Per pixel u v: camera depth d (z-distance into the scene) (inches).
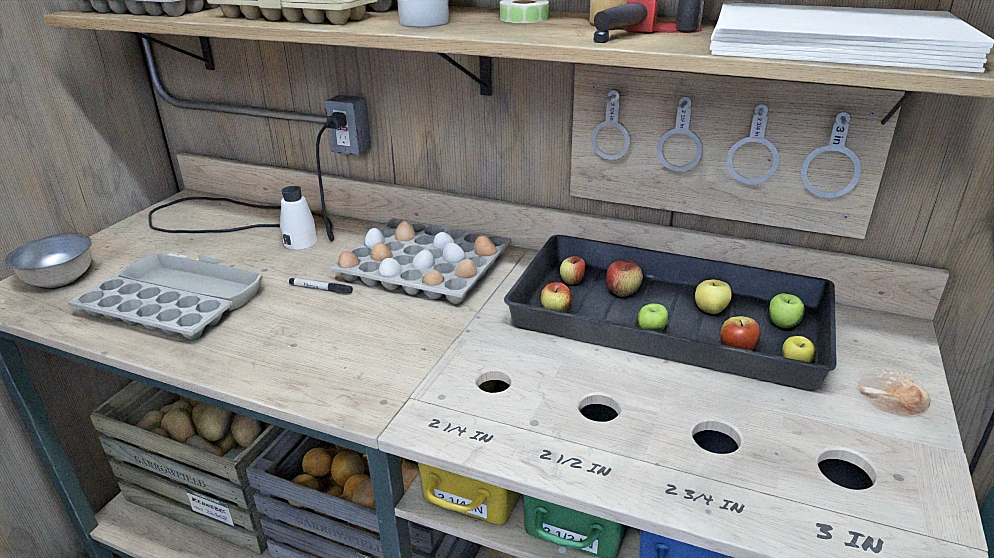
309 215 59.74
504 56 40.33
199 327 47.21
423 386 43.35
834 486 35.62
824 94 44.75
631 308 50.74
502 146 56.57
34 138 58.45
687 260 52.87
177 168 72.76
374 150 61.73
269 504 58.70
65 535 68.46
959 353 50.03
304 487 55.68
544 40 40.06
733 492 35.41
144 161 69.54
